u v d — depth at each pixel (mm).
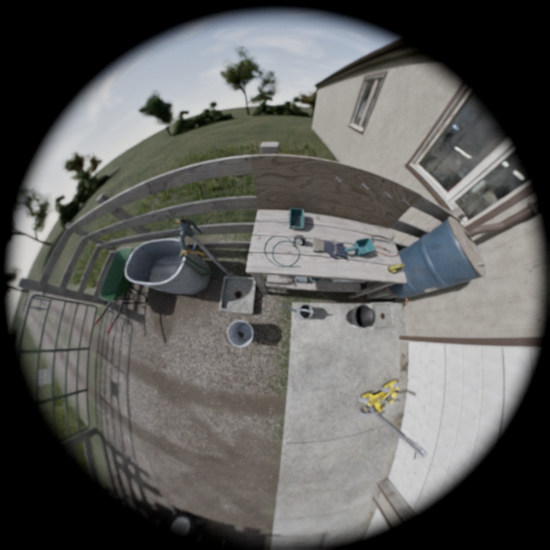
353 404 1033
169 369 1150
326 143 3720
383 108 843
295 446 852
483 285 359
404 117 633
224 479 581
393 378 1100
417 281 769
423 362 916
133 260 1132
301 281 1227
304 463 735
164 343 1267
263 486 565
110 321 1284
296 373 1215
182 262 1019
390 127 930
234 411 1029
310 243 788
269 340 1345
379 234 845
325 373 1204
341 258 757
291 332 1378
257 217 865
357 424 917
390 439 738
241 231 1208
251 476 639
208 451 762
